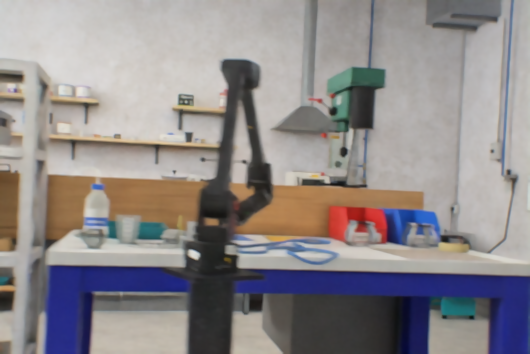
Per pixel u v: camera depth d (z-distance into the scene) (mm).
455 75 6778
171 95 6237
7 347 2331
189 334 1487
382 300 2780
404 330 2680
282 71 6439
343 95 2895
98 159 6113
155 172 6211
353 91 2781
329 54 6528
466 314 5958
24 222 2109
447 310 5924
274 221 2635
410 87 6688
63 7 6054
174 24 6242
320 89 6512
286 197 2644
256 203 2055
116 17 6142
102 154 6120
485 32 6411
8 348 2318
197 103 6284
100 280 1769
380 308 2779
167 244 2049
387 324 2785
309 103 6183
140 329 4937
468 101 6653
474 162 6477
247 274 1485
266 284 1855
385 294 1921
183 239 1923
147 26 6195
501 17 6152
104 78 6122
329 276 1889
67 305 1752
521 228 5670
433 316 6022
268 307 3161
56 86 6043
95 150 6108
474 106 6532
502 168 5852
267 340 4760
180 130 6254
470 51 6671
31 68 2112
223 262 1484
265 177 2045
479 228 6331
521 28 5829
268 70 6413
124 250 1821
